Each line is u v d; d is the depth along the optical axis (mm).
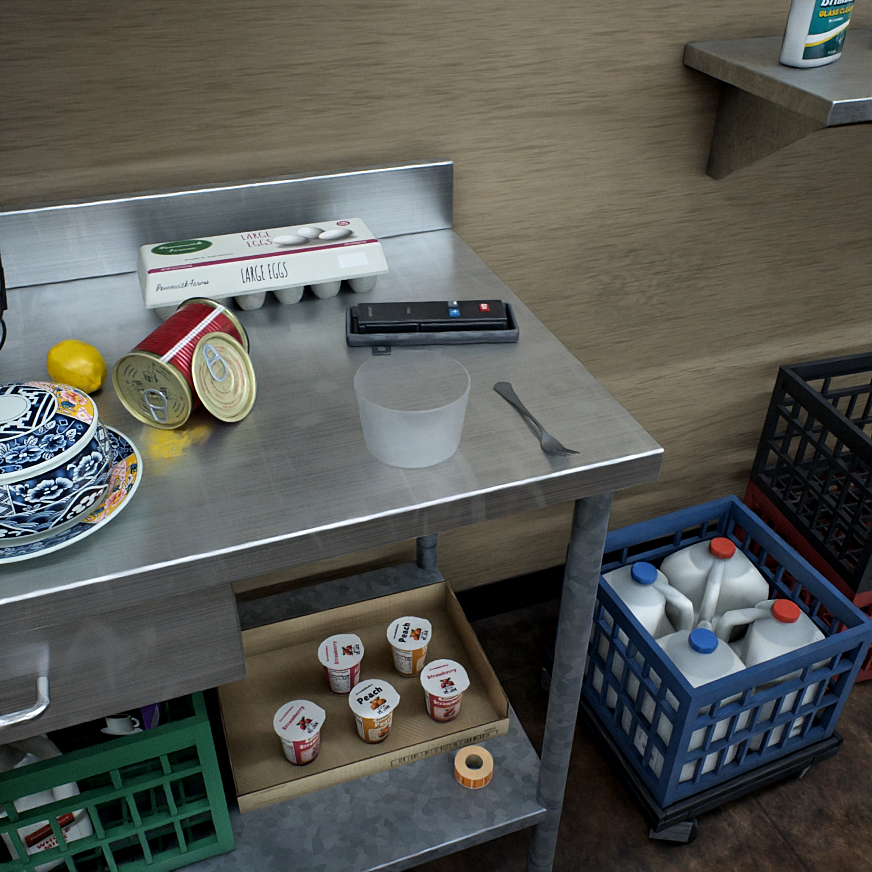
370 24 1170
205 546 769
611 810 1561
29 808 1115
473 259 1240
